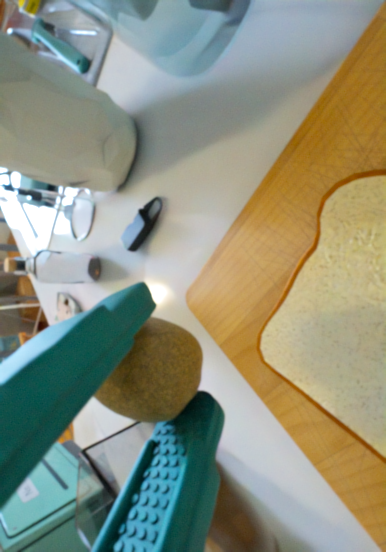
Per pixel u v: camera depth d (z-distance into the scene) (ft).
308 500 0.489
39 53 1.705
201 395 0.355
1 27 2.633
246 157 0.592
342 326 0.365
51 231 1.396
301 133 0.445
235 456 0.606
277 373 0.431
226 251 0.553
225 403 0.628
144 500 0.249
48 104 0.616
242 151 0.599
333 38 0.462
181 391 0.287
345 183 0.363
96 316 0.214
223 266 0.558
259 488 0.561
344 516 0.444
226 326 0.552
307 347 0.398
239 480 0.597
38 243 1.549
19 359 0.189
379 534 0.356
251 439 0.578
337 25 0.456
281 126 0.535
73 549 1.097
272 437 0.544
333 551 0.453
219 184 0.644
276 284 0.477
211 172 0.661
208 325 0.585
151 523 0.225
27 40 2.384
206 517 0.238
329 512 0.461
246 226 0.520
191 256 0.707
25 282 8.808
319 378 0.385
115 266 0.967
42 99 0.603
